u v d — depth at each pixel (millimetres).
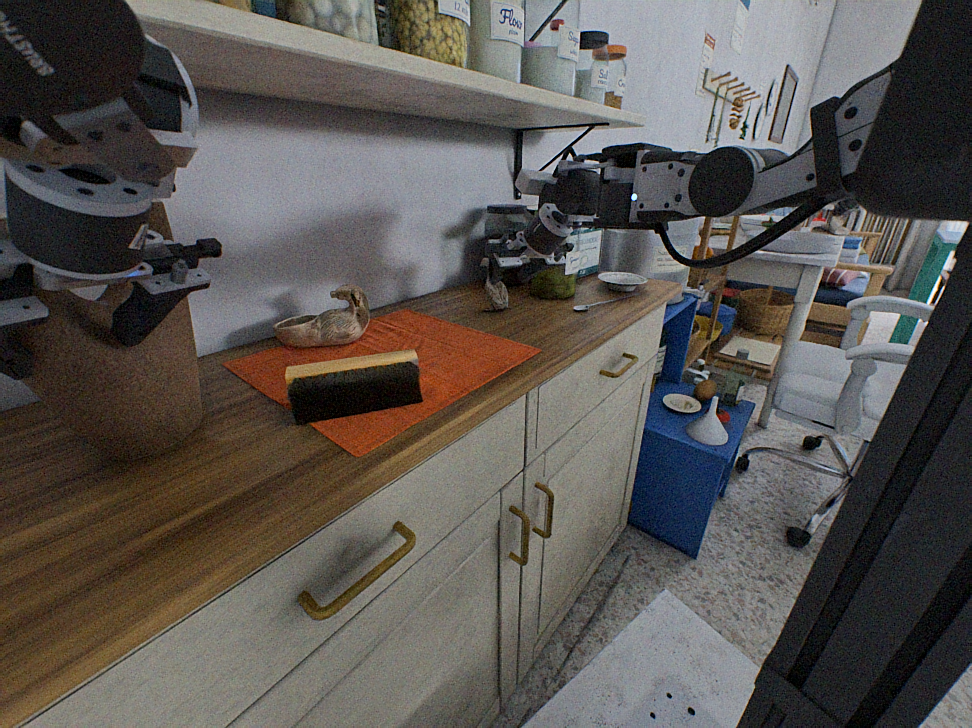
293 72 399
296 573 337
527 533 602
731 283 2919
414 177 745
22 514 297
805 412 1227
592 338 620
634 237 1097
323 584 363
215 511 300
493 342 595
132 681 260
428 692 573
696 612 1097
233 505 305
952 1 113
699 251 1323
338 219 655
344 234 670
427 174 766
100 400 309
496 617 693
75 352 285
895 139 124
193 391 390
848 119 279
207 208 518
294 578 337
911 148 121
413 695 544
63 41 130
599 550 1106
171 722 288
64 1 121
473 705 711
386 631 465
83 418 309
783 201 322
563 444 704
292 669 369
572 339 611
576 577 993
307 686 384
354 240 687
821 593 219
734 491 1515
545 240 577
